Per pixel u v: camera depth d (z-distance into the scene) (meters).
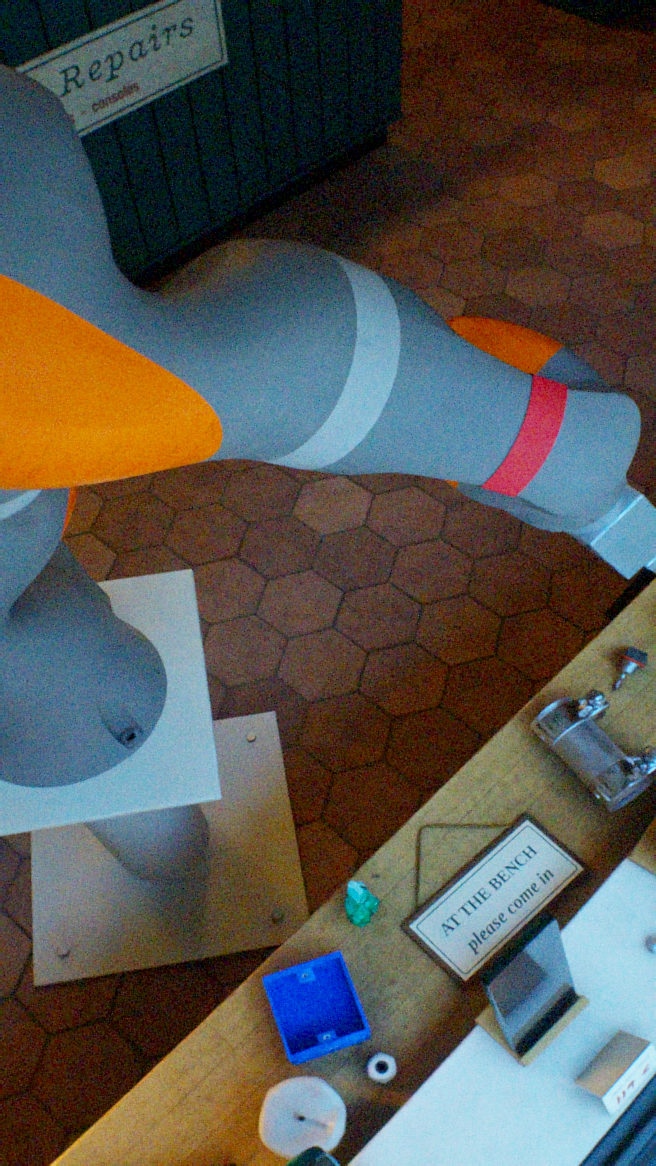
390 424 0.569
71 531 2.058
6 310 0.396
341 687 1.838
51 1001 1.550
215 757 1.092
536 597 1.936
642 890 0.914
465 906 0.978
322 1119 0.824
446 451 0.595
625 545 0.833
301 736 1.787
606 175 2.674
